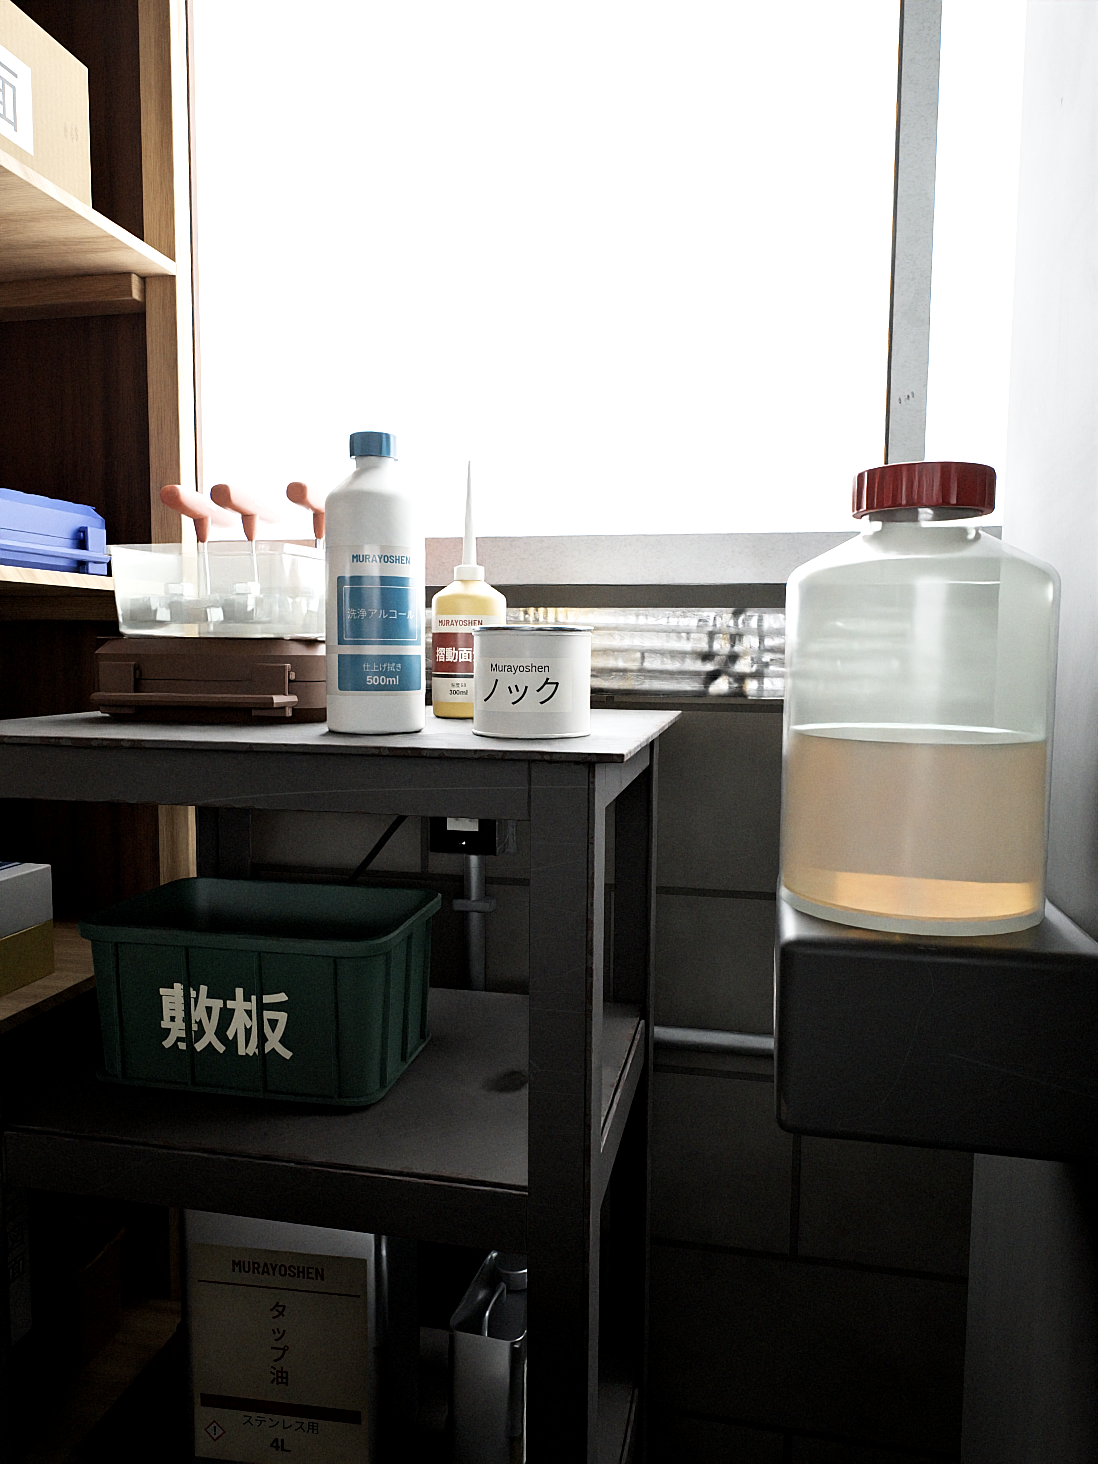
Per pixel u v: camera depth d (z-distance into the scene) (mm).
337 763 660
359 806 659
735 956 1071
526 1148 711
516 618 1090
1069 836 425
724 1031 1066
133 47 1070
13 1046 1202
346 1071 763
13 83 889
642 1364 997
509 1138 725
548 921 635
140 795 691
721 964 1075
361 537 690
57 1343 1020
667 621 1057
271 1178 695
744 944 1068
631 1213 1026
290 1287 845
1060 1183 425
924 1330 1062
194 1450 870
